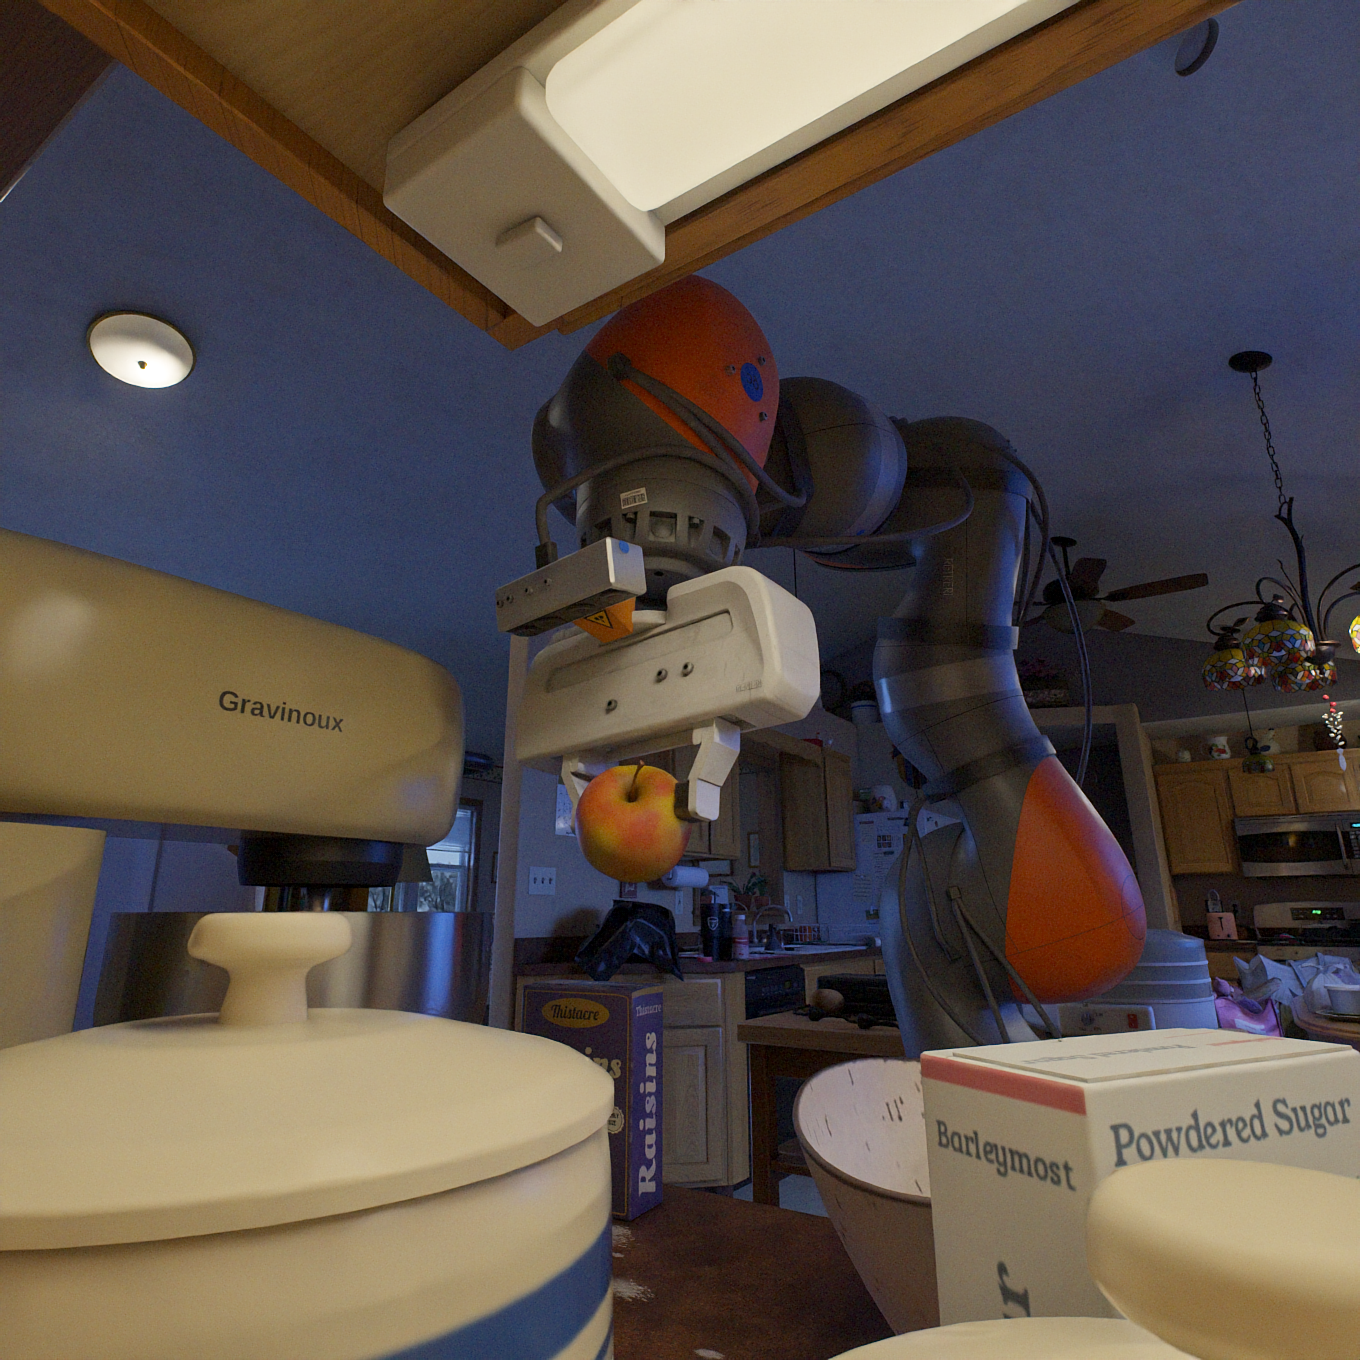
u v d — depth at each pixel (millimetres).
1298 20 1715
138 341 3182
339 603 5044
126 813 366
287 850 451
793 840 5338
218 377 3504
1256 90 1886
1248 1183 79
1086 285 2676
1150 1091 156
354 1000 395
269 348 3453
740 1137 3319
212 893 633
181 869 617
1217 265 2439
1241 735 6417
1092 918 700
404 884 6802
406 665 494
